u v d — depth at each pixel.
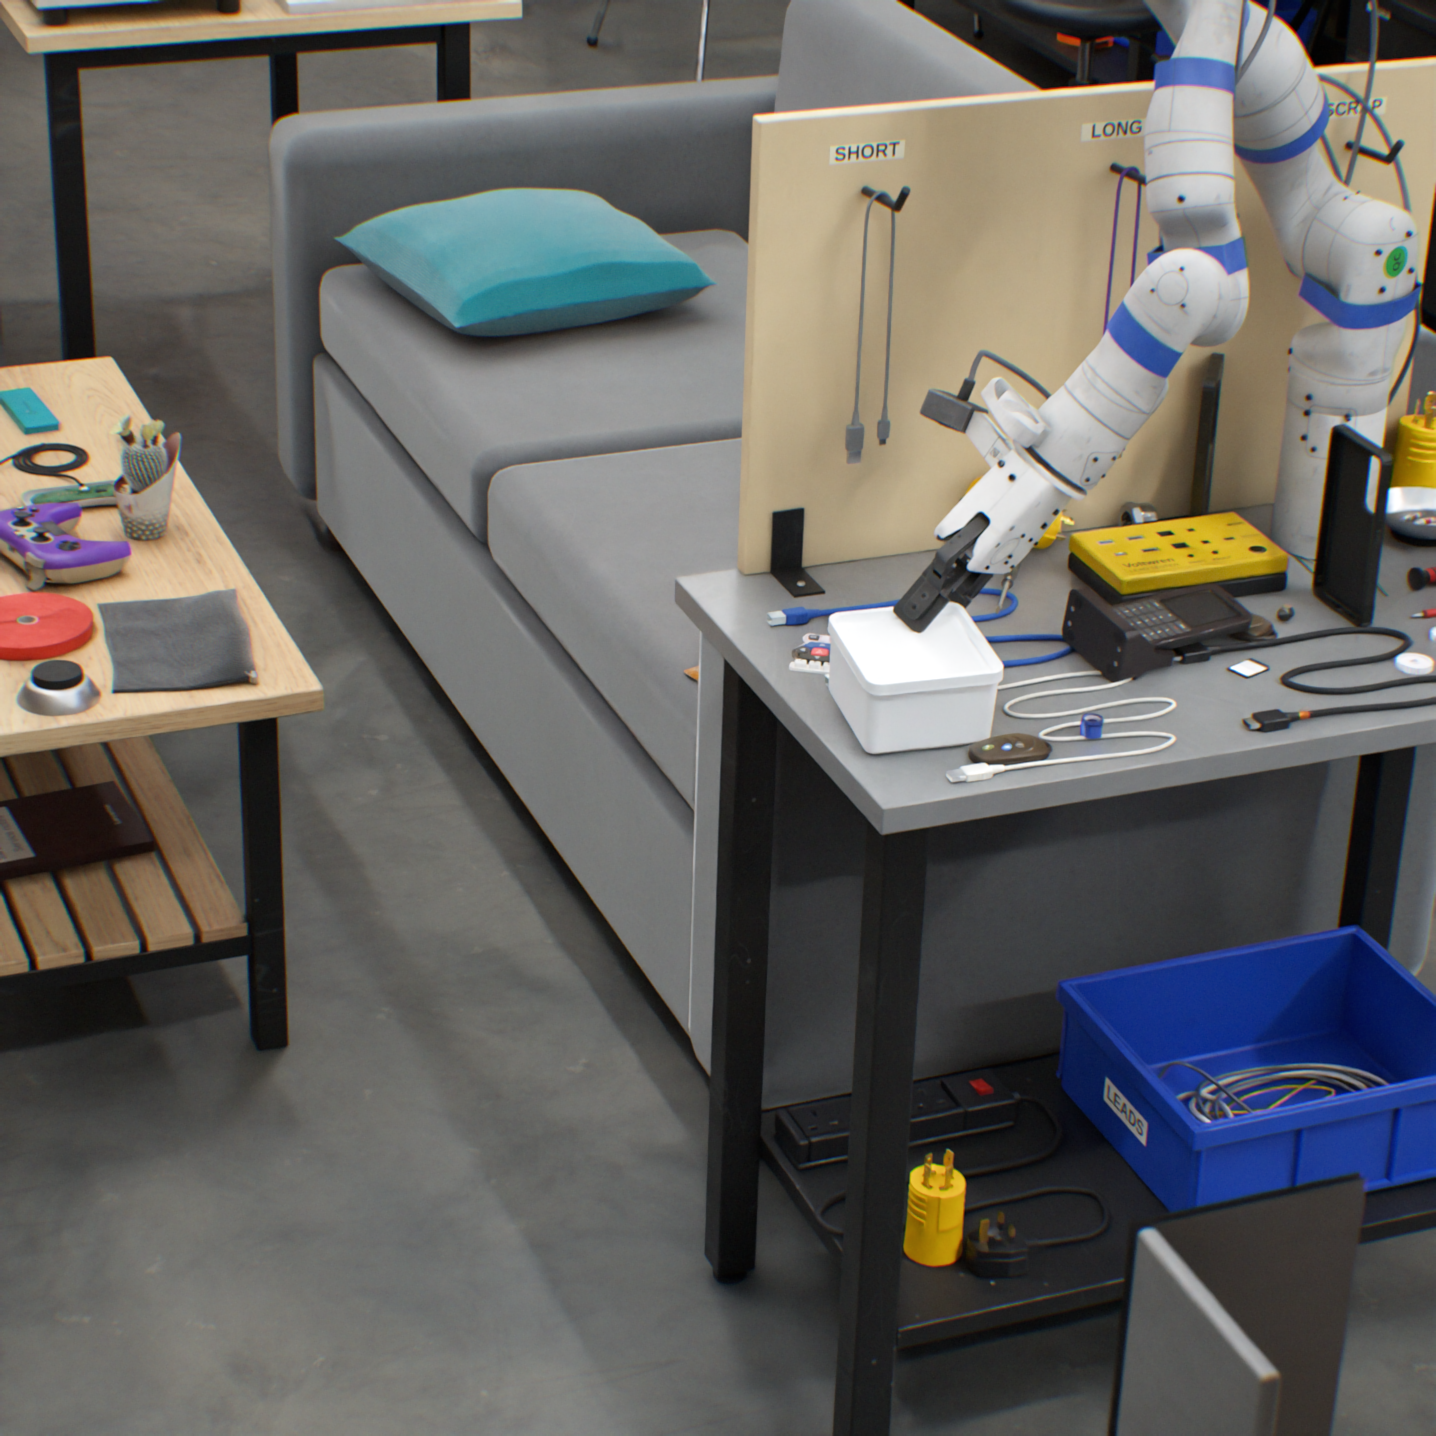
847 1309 2.962
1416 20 5.442
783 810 3.225
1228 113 2.667
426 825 4.115
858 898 3.305
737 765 3.029
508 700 3.960
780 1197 3.435
